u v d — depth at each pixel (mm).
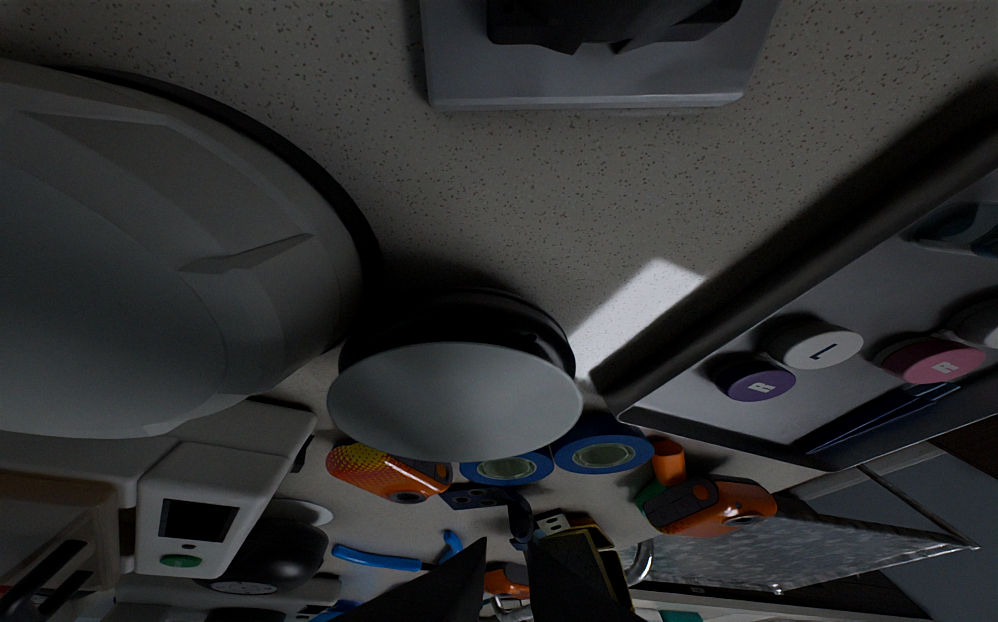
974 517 1485
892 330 147
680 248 125
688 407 182
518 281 133
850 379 168
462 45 80
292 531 234
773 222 119
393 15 83
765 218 118
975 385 169
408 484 192
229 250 69
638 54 81
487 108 93
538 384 94
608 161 105
